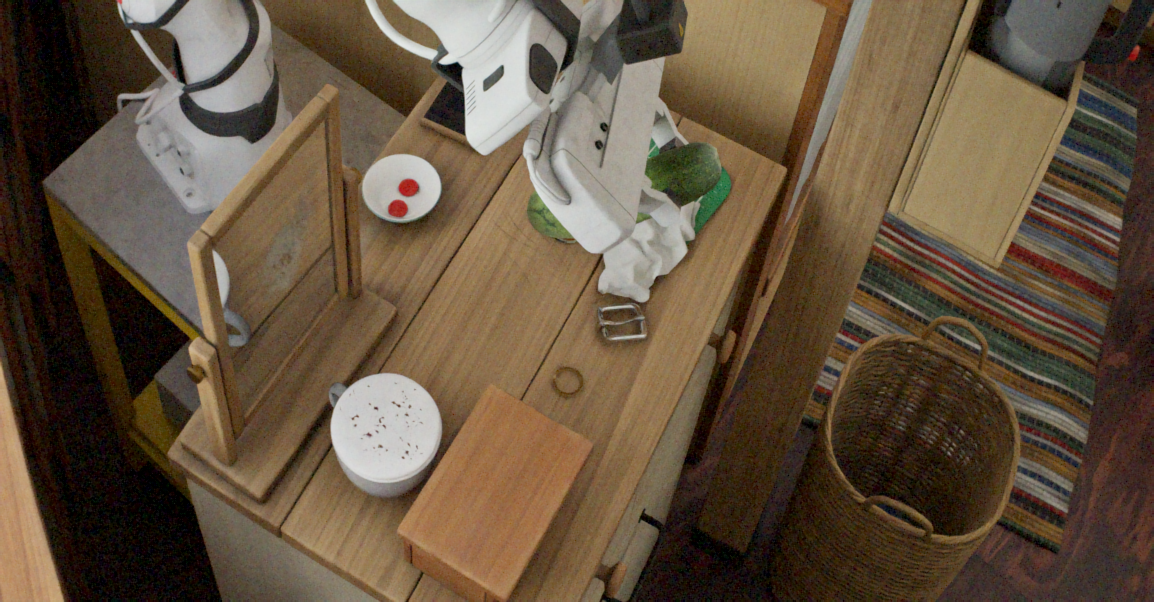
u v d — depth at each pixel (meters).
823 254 1.520
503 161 1.374
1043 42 1.167
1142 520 2.218
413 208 1.314
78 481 2.009
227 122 1.432
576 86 0.893
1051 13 1.142
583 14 0.944
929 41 1.249
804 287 1.573
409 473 1.084
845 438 2.061
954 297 2.442
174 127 1.489
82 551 1.941
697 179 0.928
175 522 1.997
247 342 1.066
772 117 1.603
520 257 1.307
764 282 1.938
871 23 1.269
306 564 1.170
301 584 1.214
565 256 1.314
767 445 1.822
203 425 1.137
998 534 2.171
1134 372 2.408
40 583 0.861
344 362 1.194
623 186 0.871
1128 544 2.186
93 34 2.211
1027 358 2.385
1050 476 2.237
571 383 1.232
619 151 0.883
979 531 1.706
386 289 1.265
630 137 0.899
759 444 1.829
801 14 1.475
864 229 1.461
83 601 1.761
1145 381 2.399
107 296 2.216
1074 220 2.602
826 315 1.587
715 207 1.370
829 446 1.756
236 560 1.266
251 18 1.369
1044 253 2.540
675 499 2.140
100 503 1.993
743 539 2.015
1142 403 2.368
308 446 1.159
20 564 0.866
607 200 0.851
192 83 1.383
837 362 2.321
